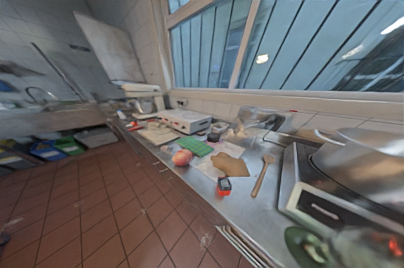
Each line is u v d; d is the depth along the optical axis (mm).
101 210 817
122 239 666
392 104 317
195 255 613
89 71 1481
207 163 403
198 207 559
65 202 864
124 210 823
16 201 858
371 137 298
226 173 353
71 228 709
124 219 767
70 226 718
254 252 345
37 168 1199
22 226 710
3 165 1094
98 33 868
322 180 255
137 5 749
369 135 298
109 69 1023
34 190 951
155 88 879
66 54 1272
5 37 984
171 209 841
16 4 946
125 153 1525
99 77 1587
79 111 1217
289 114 482
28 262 568
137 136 607
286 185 279
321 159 286
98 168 1231
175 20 696
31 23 1034
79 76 1440
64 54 1262
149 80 1227
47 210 805
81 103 1586
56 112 1093
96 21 832
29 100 1256
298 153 366
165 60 916
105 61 976
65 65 1309
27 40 1064
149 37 845
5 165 1065
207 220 611
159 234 695
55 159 1327
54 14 1093
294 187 246
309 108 444
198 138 609
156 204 873
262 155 469
